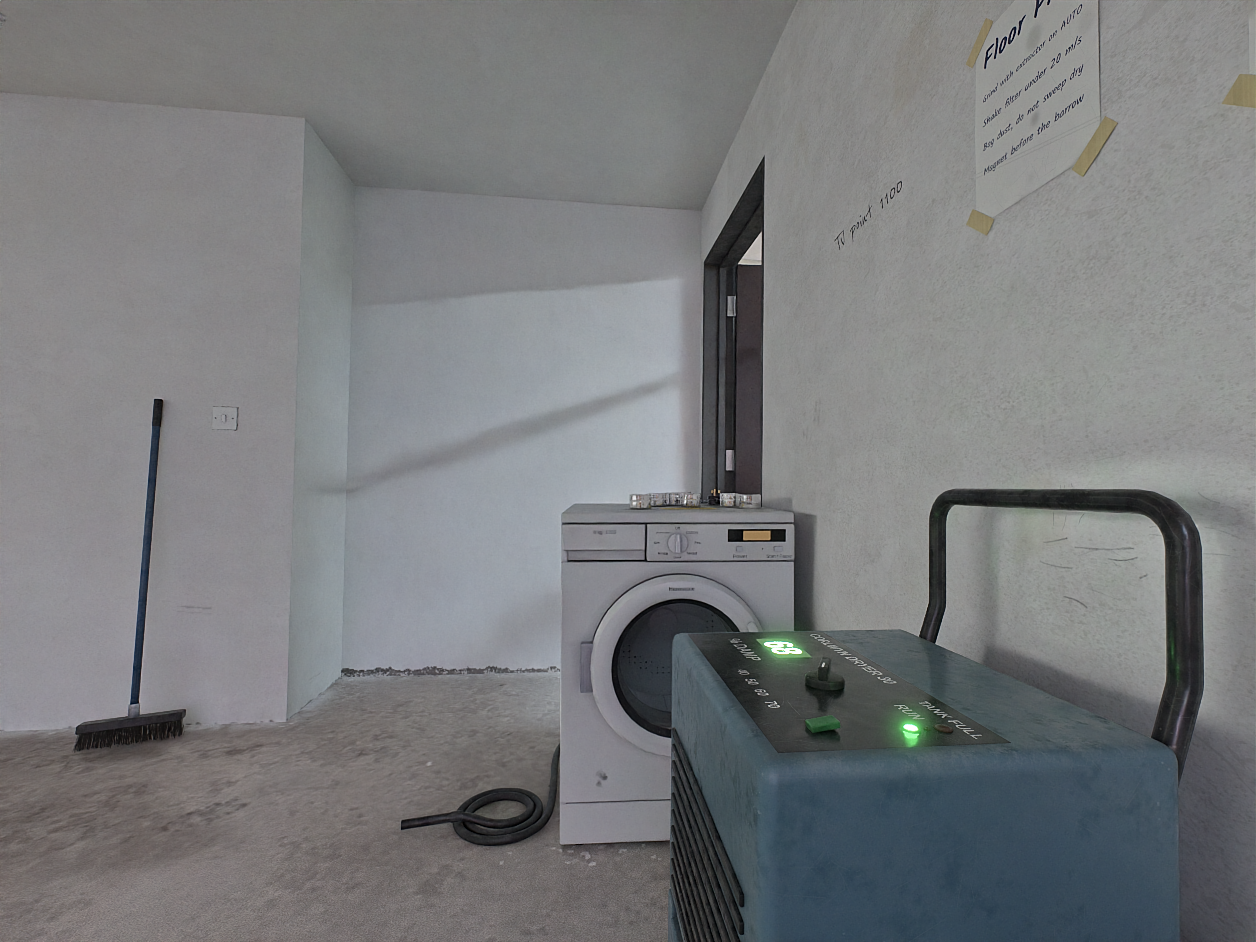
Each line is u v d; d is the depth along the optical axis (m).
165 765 1.790
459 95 2.060
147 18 1.736
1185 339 0.577
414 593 2.676
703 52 1.842
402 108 2.135
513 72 1.942
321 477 2.393
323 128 2.262
